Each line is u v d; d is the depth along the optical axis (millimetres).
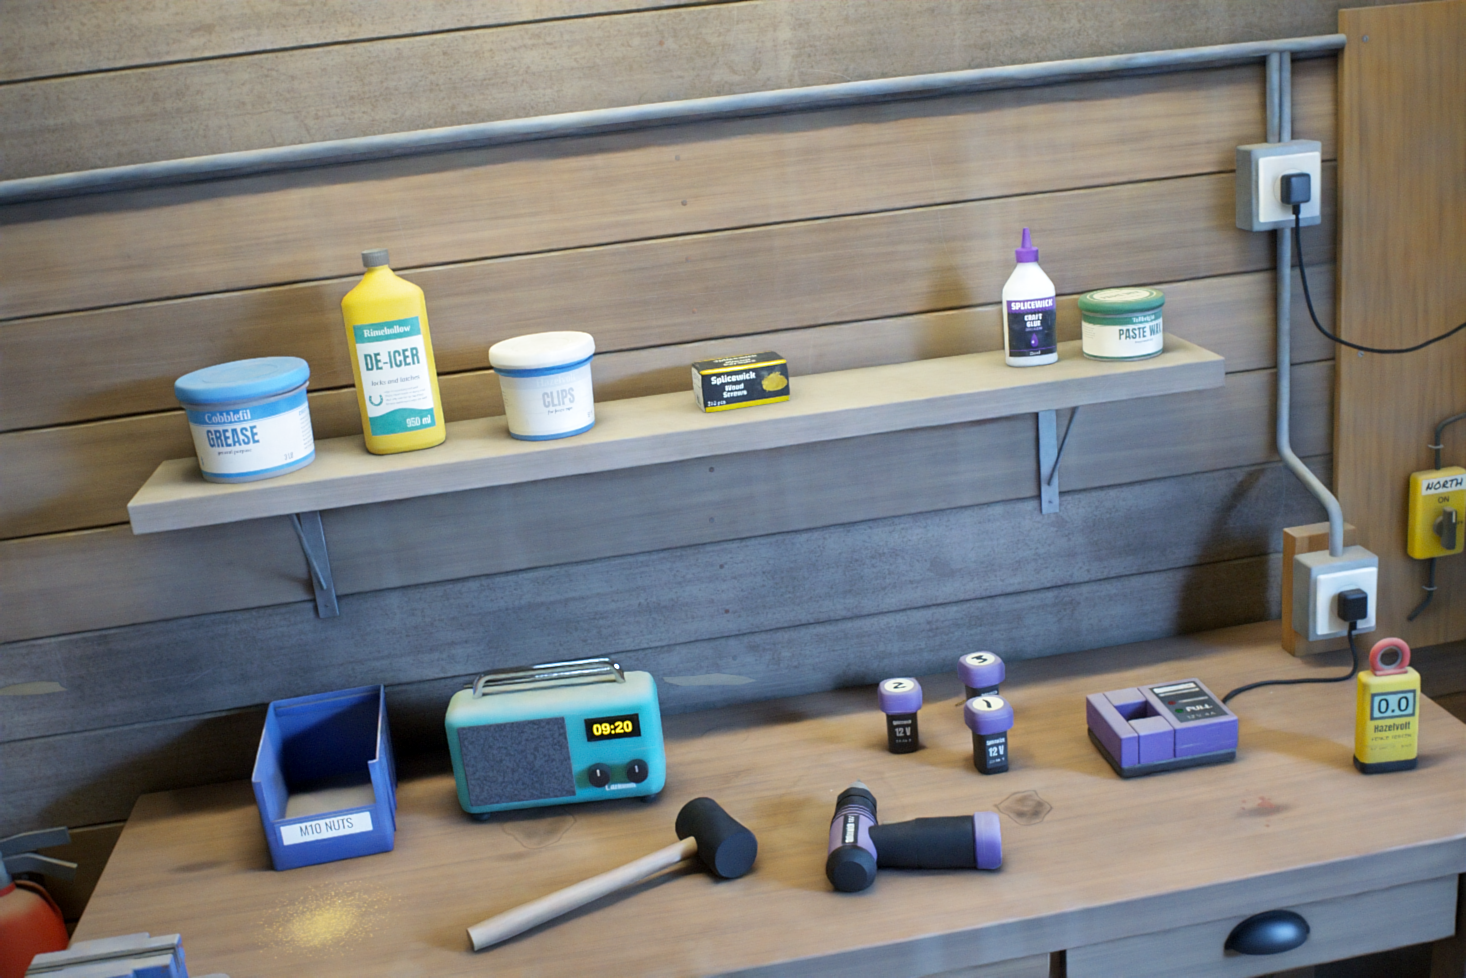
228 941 1663
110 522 1926
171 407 1895
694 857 1742
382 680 2042
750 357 1900
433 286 1901
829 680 2140
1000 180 1969
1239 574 2189
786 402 1872
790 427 1815
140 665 1986
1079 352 1974
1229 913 1600
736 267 1951
